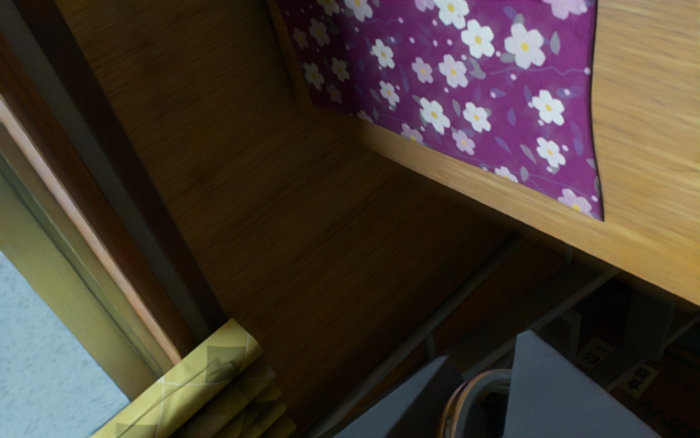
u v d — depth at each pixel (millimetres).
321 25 514
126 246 556
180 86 551
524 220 477
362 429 57
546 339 994
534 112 401
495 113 427
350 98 549
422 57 447
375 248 864
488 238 1095
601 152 381
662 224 381
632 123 352
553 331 965
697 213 357
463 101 444
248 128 623
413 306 1006
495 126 435
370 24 467
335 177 745
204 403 610
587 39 339
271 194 682
